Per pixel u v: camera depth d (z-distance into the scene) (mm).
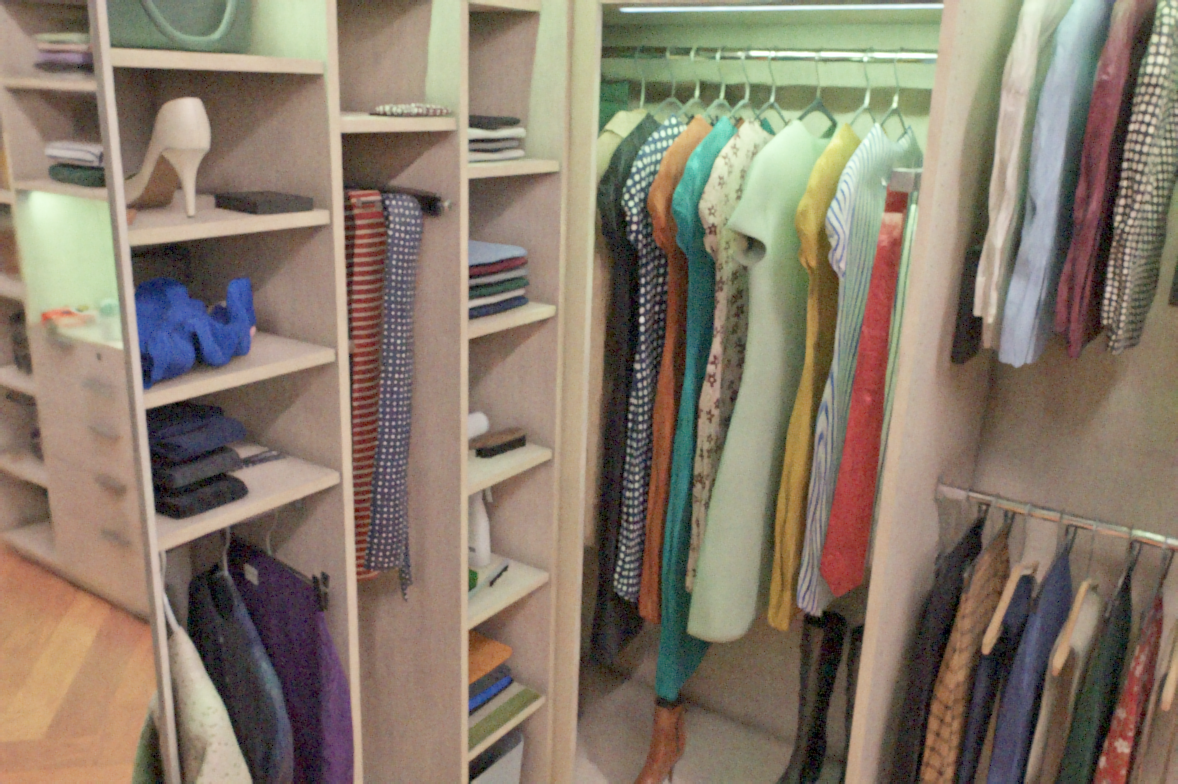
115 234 1198
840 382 1886
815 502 1937
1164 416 2002
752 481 1969
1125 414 2041
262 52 1509
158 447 1419
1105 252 1727
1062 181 1603
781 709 2660
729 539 1982
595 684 2893
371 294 1785
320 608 1584
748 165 1946
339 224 1512
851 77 2201
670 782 2491
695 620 2043
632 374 2204
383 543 1815
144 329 1357
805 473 1950
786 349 1963
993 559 2023
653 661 2868
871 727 1901
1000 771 1837
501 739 2358
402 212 1687
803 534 2013
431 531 1943
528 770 2365
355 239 1737
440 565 1950
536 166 1887
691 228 1922
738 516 1973
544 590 2211
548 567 2189
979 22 1609
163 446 1425
